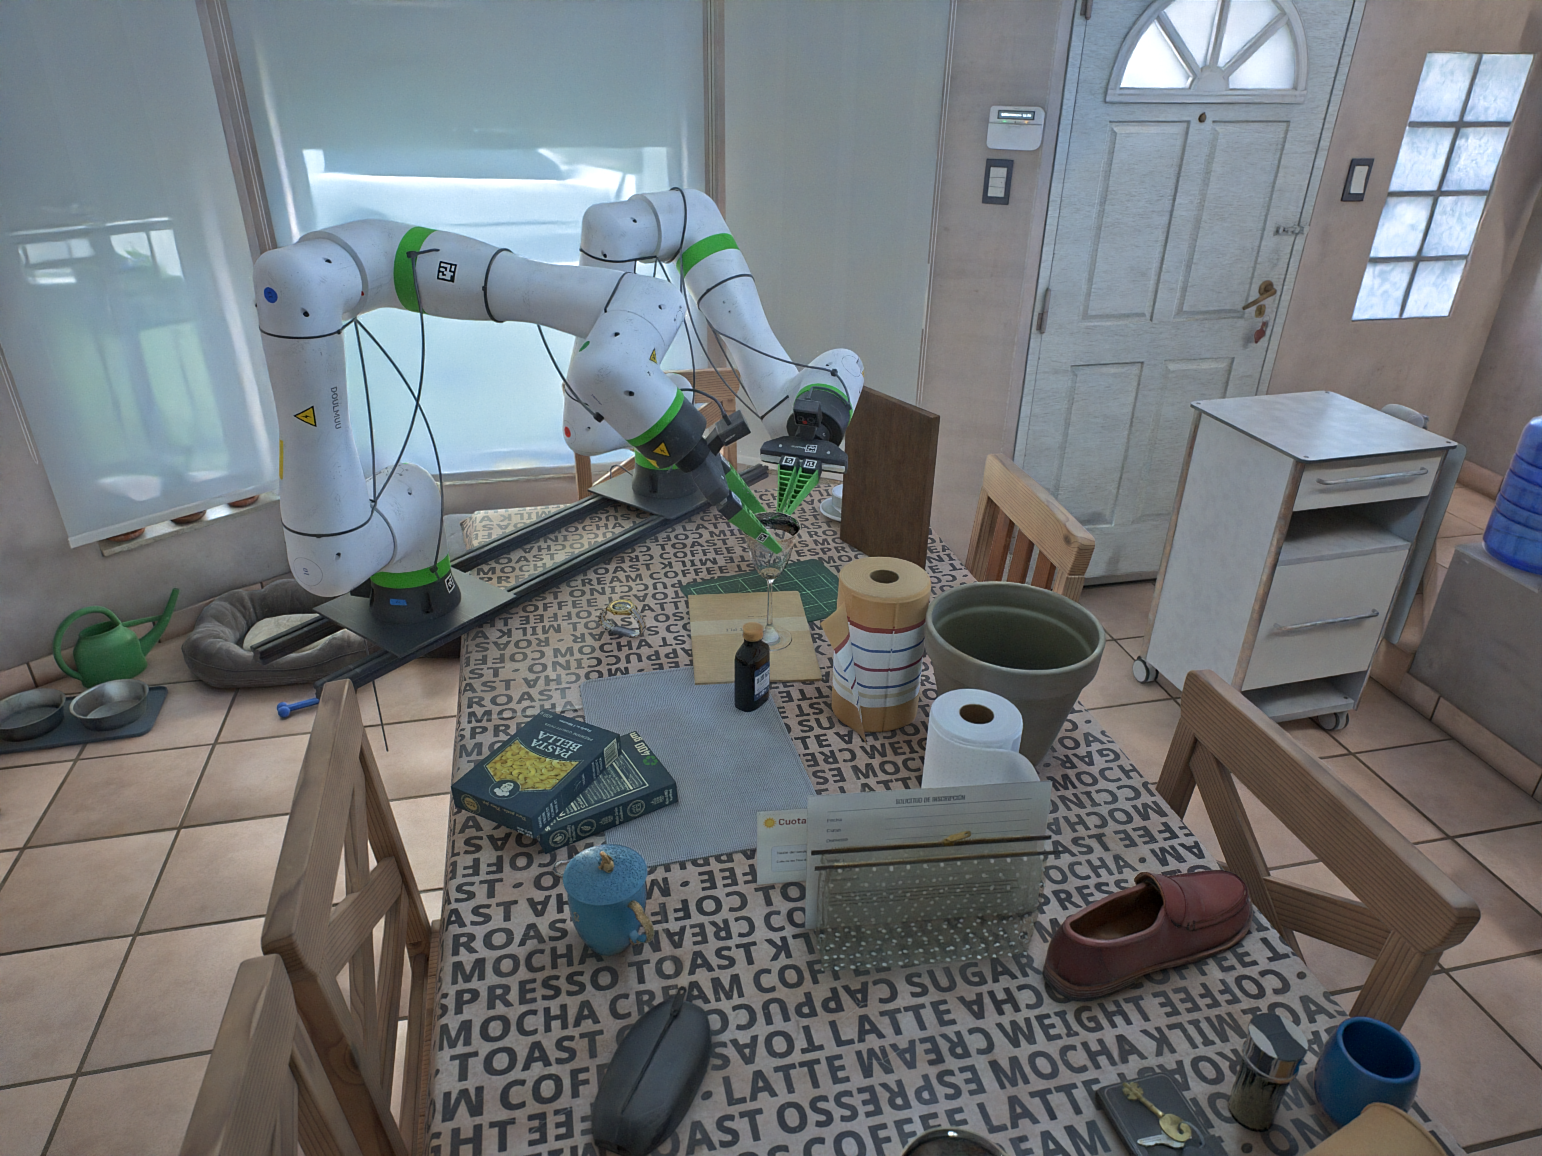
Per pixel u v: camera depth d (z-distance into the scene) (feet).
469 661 5.555
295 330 4.380
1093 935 3.807
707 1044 3.398
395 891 4.777
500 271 4.690
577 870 3.679
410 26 9.229
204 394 9.844
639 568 6.571
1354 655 8.837
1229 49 9.292
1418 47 9.618
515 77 9.604
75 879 7.506
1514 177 10.504
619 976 3.717
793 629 5.879
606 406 4.405
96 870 7.589
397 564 5.538
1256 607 8.276
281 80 9.200
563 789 4.295
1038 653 5.000
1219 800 4.584
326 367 4.524
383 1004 4.324
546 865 4.208
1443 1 9.464
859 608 4.758
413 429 10.931
